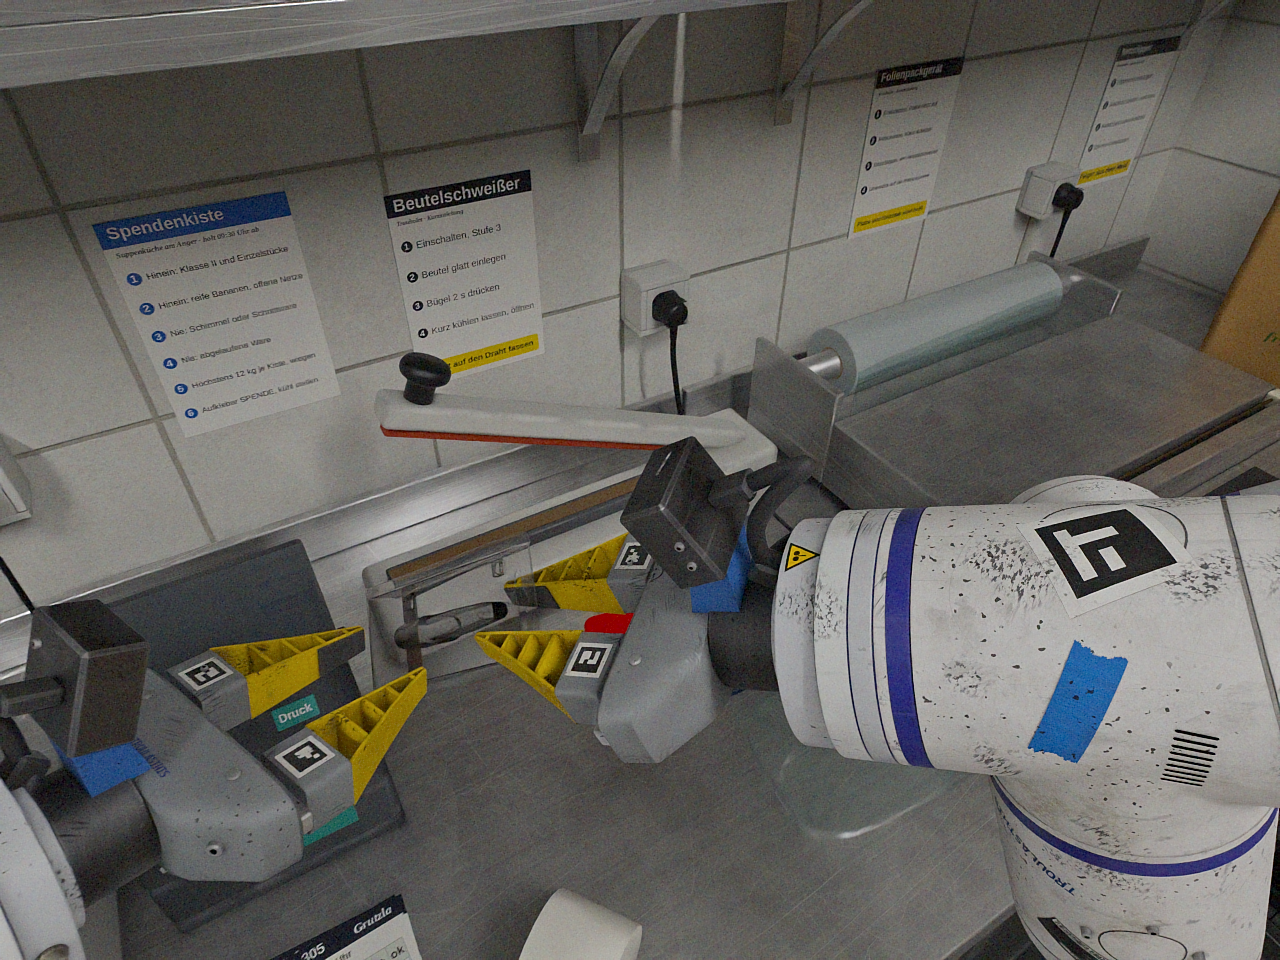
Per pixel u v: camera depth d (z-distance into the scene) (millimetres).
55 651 285
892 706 276
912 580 277
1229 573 234
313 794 334
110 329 681
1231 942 304
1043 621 252
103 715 287
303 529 850
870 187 1048
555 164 807
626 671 332
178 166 641
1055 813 285
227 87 629
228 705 384
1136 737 242
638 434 797
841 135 979
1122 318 1099
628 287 915
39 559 759
